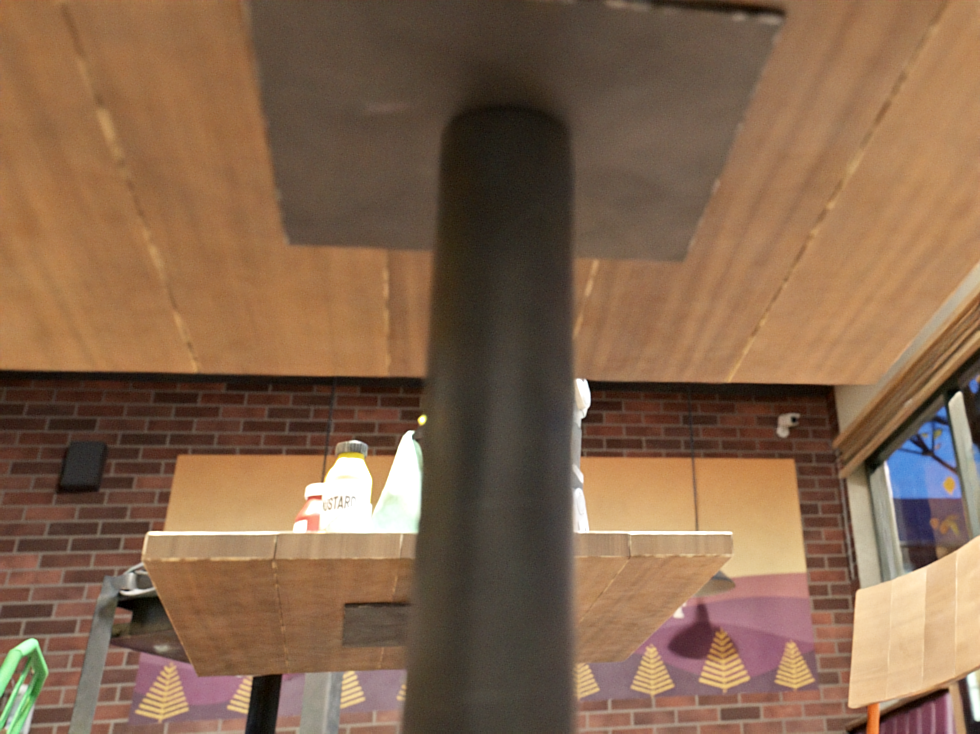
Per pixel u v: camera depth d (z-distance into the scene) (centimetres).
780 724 591.1
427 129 63.4
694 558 148.6
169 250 73.1
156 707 525.2
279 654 176.2
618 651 196.7
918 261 83.0
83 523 557.1
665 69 60.6
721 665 598.7
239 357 87.2
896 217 77.2
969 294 509.2
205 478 581.8
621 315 86.5
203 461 585.9
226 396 606.0
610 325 87.8
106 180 66.0
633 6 56.2
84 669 241.7
